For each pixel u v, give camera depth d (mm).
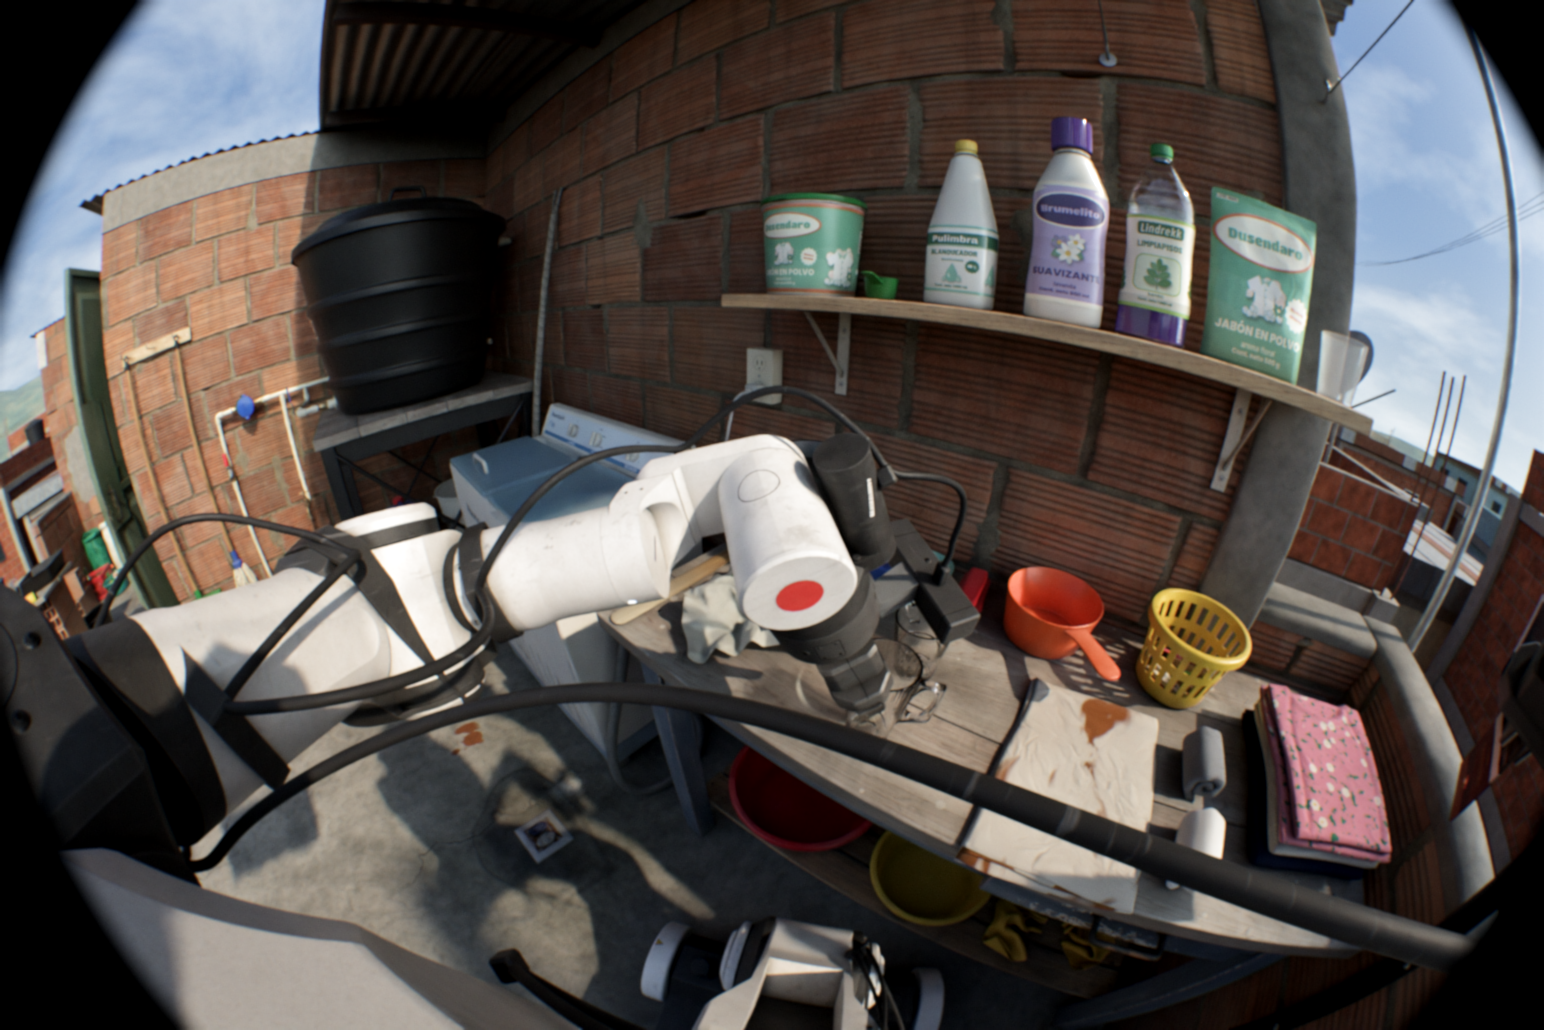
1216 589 522
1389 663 277
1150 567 602
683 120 863
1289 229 274
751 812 925
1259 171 307
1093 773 405
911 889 743
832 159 707
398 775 935
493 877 754
